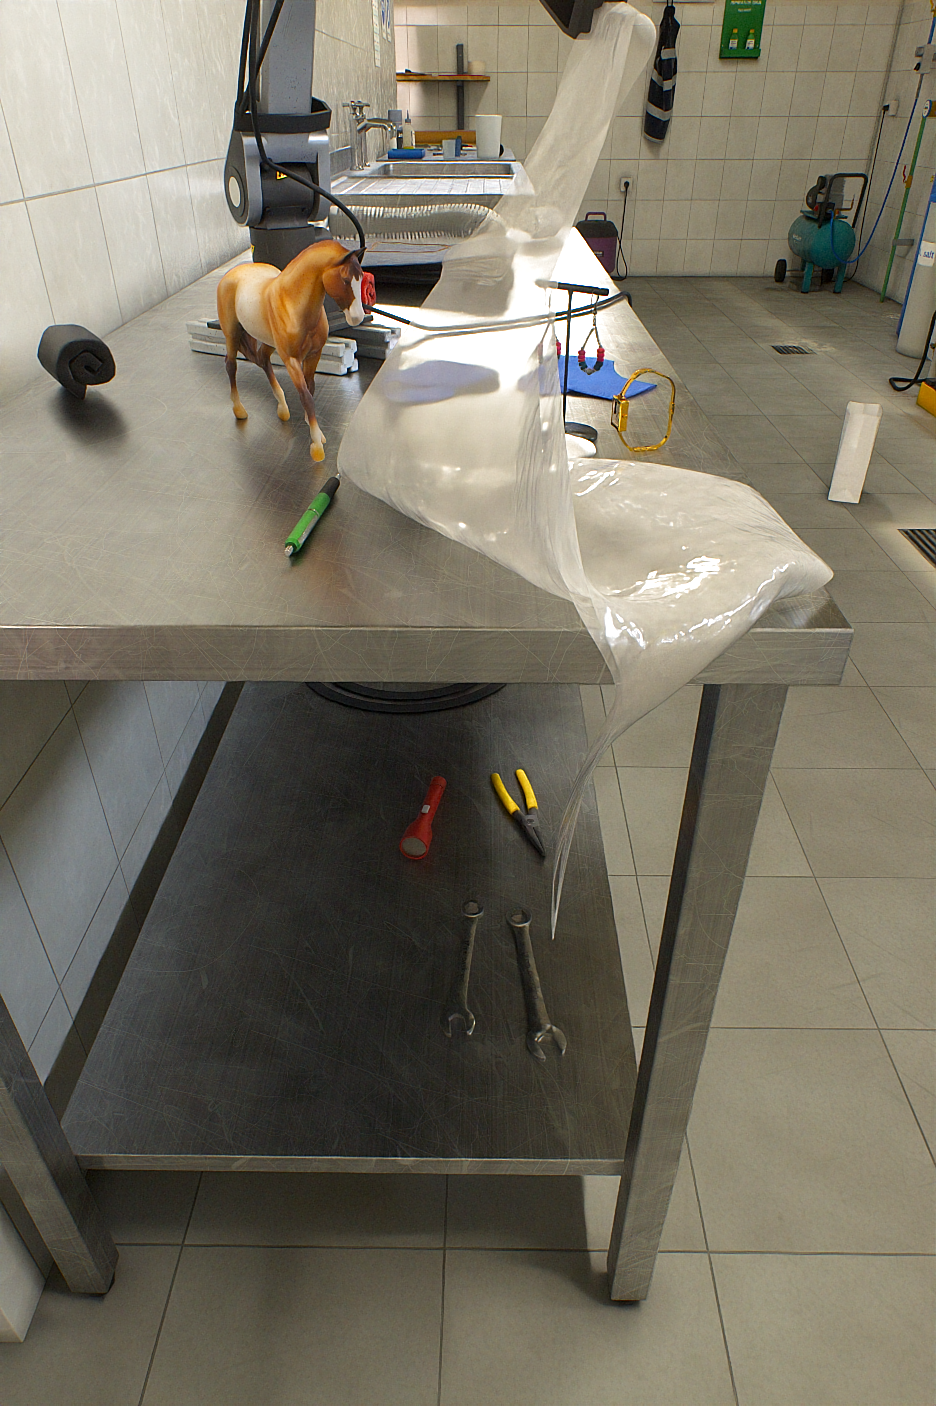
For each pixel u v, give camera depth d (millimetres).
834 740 1839
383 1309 973
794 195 6420
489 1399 905
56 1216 877
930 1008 1296
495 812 1318
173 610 499
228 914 1153
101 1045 993
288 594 515
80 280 1063
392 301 1271
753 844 1582
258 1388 913
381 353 977
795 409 3818
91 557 557
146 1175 1095
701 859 602
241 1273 1003
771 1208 1062
